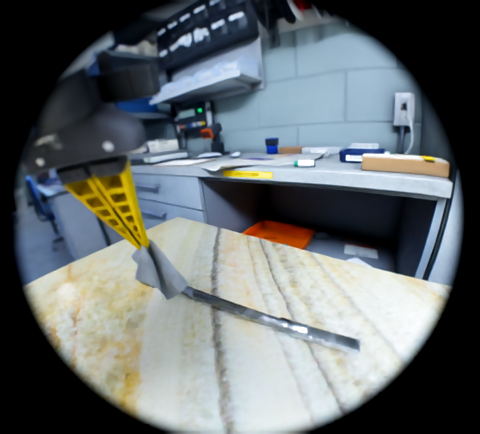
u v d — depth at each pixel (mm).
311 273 365
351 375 191
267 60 836
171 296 272
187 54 941
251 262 413
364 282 326
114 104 1028
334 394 175
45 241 2329
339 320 263
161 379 205
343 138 781
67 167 143
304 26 694
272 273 375
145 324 282
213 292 340
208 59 985
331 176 407
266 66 850
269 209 1102
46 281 383
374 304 279
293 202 1002
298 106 839
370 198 786
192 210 732
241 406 176
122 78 148
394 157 355
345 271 359
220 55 938
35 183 4631
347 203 850
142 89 157
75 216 1566
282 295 320
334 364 207
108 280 386
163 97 1015
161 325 280
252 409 173
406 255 514
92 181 154
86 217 1642
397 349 205
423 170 331
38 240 2374
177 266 420
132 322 286
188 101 1166
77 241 1605
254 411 171
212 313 297
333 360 211
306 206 969
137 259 268
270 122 940
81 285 372
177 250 483
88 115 115
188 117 1122
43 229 2764
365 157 383
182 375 210
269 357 225
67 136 118
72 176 144
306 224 1002
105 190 163
